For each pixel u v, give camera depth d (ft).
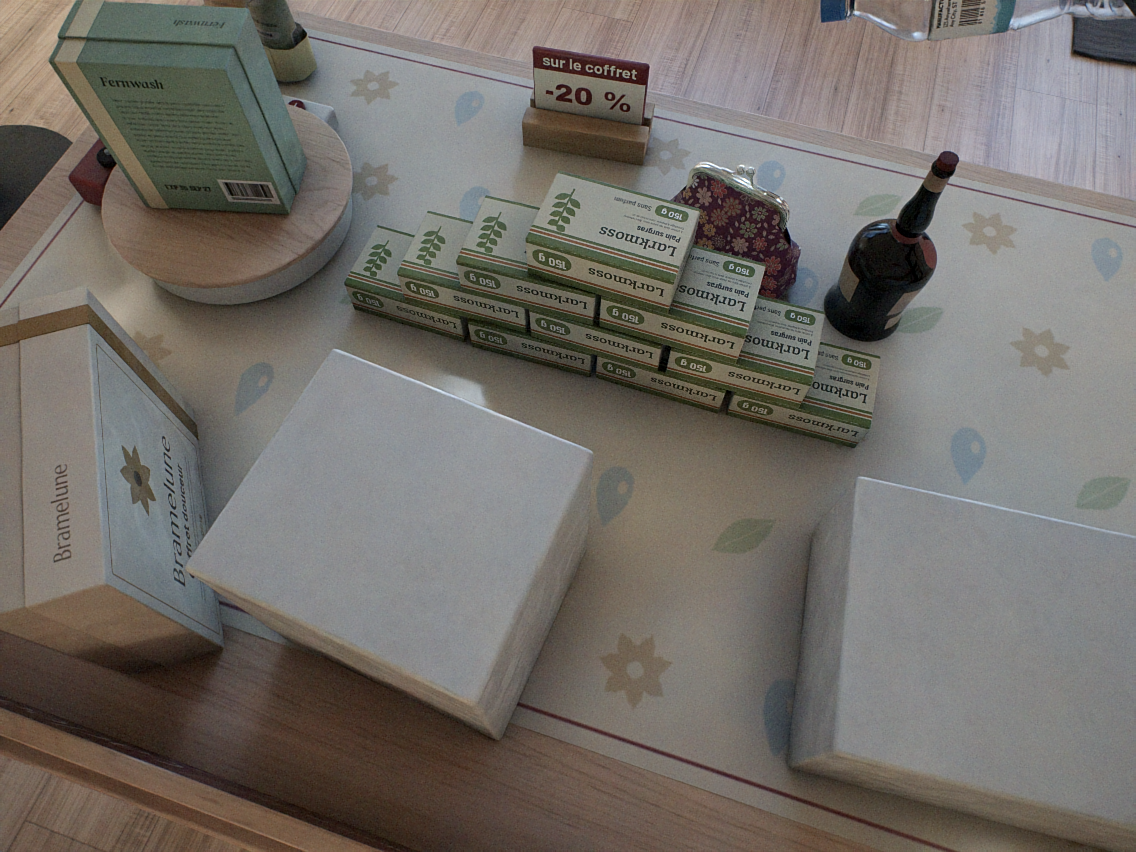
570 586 1.799
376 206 2.303
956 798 1.442
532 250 1.679
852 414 1.870
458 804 1.597
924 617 1.444
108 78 1.728
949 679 1.395
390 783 1.613
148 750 1.624
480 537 1.302
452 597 1.257
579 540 1.642
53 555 1.301
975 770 1.328
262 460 1.363
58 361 1.469
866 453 1.953
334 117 2.379
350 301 2.151
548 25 6.522
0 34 6.435
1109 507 1.892
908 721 1.363
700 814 1.591
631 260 1.628
